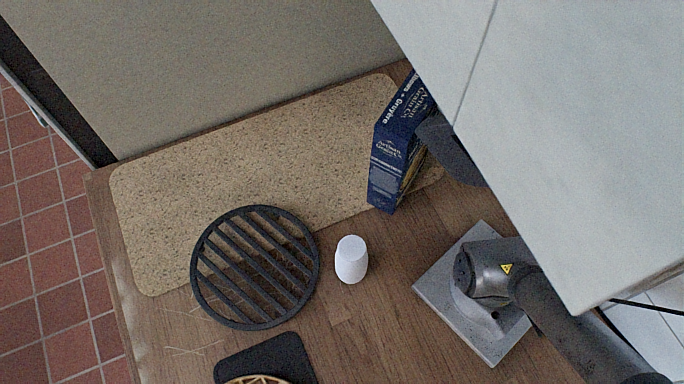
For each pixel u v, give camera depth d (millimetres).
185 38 639
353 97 832
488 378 643
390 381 642
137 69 649
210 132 804
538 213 137
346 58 810
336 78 844
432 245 723
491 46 128
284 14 675
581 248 124
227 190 758
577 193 117
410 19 167
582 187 115
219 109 786
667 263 98
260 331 671
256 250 703
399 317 678
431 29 156
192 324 676
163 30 614
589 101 102
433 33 155
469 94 148
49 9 529
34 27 539
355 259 606
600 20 91
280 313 681
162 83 689
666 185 91
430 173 769
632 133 94
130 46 614
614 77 93
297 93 834
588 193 113
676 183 89
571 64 103
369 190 708
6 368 1517
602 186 108
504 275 542
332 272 706
